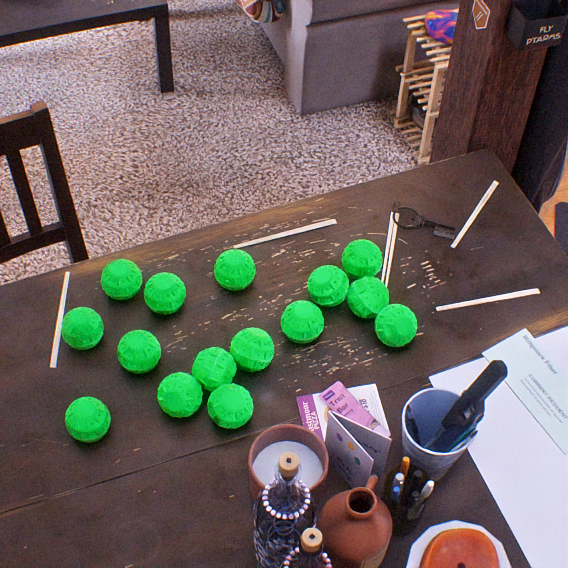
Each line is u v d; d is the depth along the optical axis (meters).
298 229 1.831
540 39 1.697
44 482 1.490
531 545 1.452
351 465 1.459
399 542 1.452
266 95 3.404
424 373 1.647
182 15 3.683
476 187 1.924
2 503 1.462
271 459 1.483
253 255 1.794
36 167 3.150
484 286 1.769
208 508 1.477
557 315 1.733
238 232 1.827
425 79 3.405
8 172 3.133
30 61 3.491
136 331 1.607
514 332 1.707
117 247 2.950
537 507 1.493
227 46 3.570
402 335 1.628
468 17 1.815
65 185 1.970
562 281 1.783
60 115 3.310
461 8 1.832
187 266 1.772
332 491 1.504
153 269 1.765
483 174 1.948
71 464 1.512
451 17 2.873
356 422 1.565
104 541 1.433
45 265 2.896
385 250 1.813
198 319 1.700
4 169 3.141
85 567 1.404
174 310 1.681
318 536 1.126
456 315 1.726
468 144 1.977
